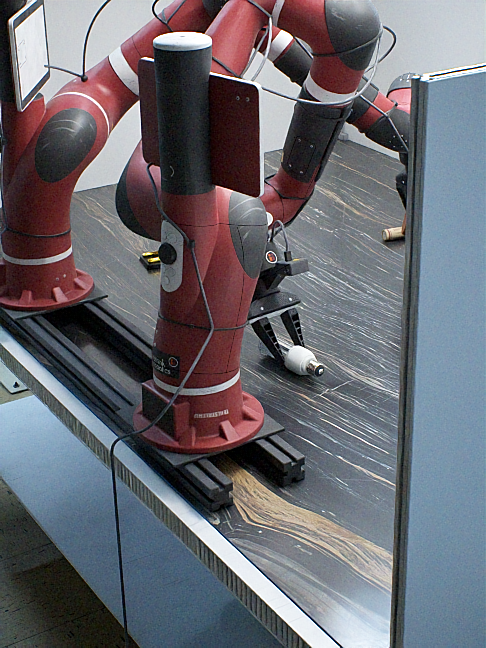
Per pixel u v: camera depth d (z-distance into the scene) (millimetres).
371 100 2201
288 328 2207
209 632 2351
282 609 1580
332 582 1624
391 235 2738
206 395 1843
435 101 1116
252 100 1639
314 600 1591
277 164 3277
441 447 1295
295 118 2126
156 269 2626
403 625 1372
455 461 1316
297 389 2118
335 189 3080
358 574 1639
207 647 2312
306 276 2574
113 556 2581
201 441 1855
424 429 1270
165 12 2347
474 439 1320
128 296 2498
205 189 1739
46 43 2326
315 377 2158
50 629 2731
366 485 1837
